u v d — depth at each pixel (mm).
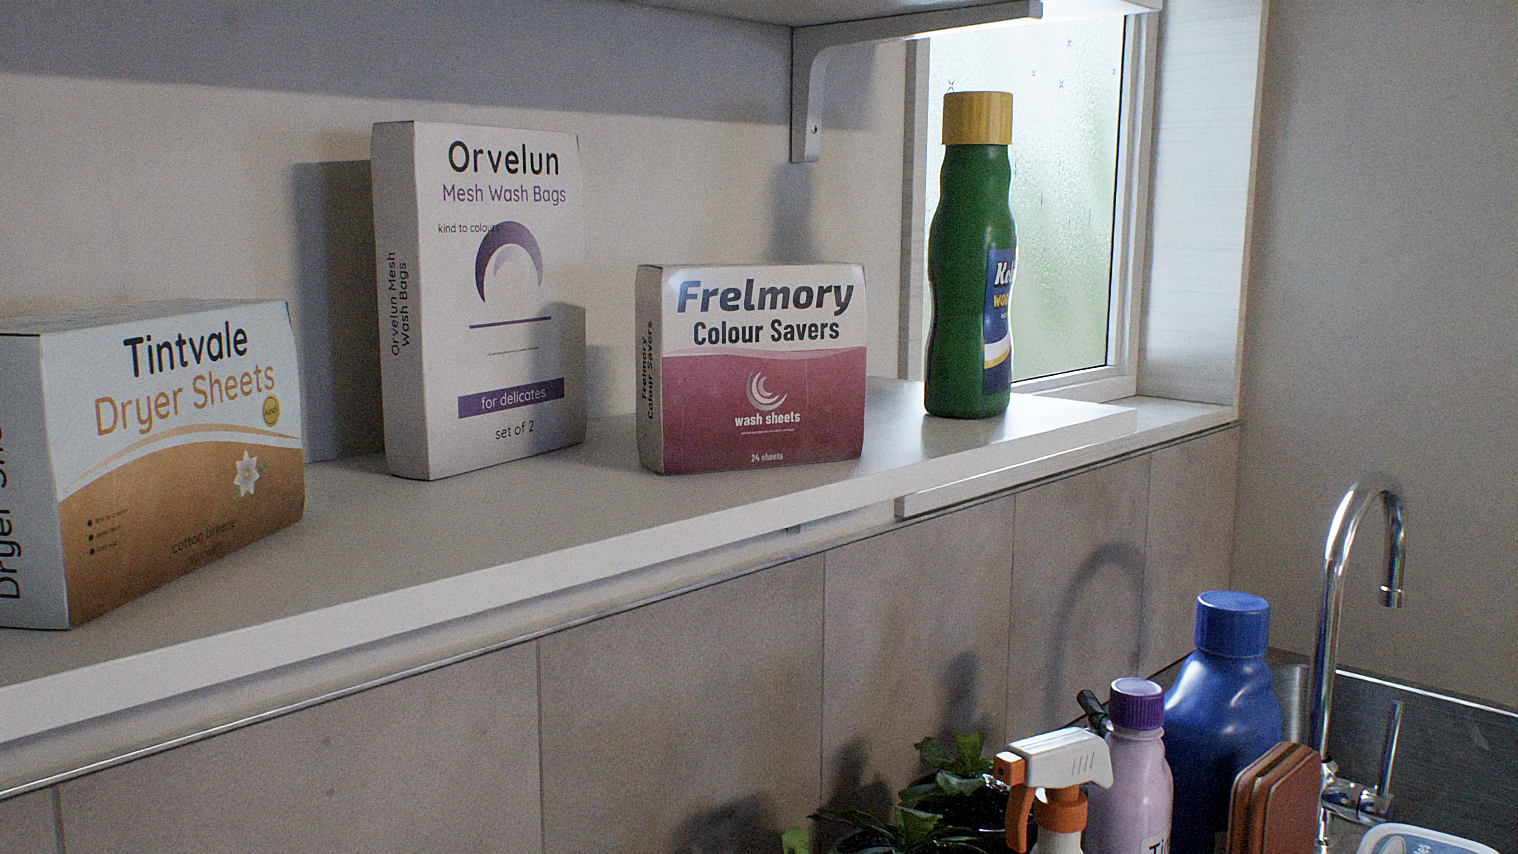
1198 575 1645
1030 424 856
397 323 664
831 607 1082
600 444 779
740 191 950
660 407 680
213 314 513
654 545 583
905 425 850
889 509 1142
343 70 707
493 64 778
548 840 881
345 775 755
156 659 421
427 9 740
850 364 723
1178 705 1015
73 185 614
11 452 426
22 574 434
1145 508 1505
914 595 1172
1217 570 1689
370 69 719
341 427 735
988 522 1250
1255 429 1674
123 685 414
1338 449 1604
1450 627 1539
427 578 501
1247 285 1657
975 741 1061
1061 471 1356
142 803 668
